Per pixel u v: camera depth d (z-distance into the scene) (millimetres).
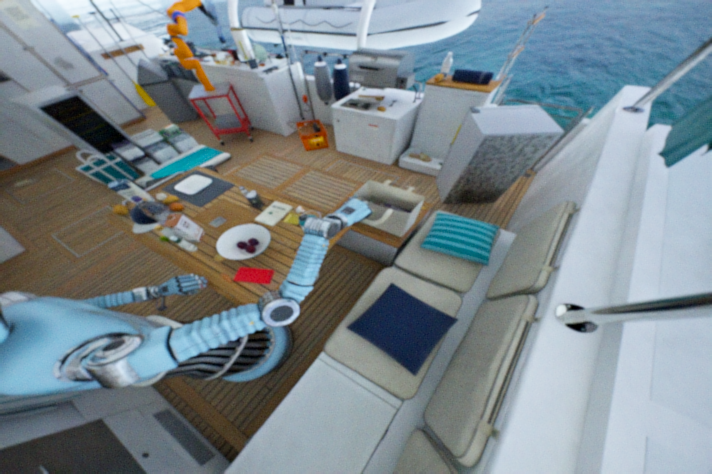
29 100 2232
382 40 2689
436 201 2209
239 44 2466
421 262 1334
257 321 527
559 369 637
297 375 1399
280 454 912
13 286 1904
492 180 1834
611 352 624
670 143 830
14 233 2279
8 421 789
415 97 2170
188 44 2862
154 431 1064
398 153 2578
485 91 1794
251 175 1949
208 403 1340
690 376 565
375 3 3168
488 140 1476
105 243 2130
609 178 1074
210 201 1360
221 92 2470
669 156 791
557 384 617
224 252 1042
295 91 2768
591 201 996
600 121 1594
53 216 2397
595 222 928
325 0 3440
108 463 833
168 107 3266
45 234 2245
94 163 2436
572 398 597
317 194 1759
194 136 3238
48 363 409
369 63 1909
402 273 1240
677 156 754
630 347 610
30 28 2439
